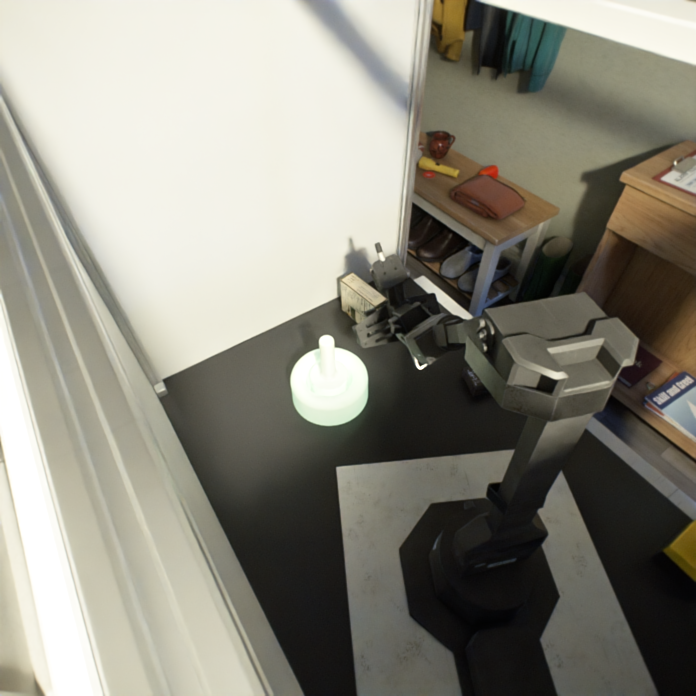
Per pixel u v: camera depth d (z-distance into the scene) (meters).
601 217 1.608
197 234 0.729
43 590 0.077
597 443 0.785
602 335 0.338
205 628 0.073
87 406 0.106
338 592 0.641
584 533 0.680
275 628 0.614
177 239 0.715
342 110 0.736
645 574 0.651
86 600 0.076
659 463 1.531
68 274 0.129
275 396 0.856
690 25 0.218
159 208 0.668
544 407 0.341
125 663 0.070
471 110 1.861
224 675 0.069
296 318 0.986
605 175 1.531
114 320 0.721
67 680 0.069
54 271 0.130
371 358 0.912
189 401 0.851
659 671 0.578
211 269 0.787
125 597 0.076
